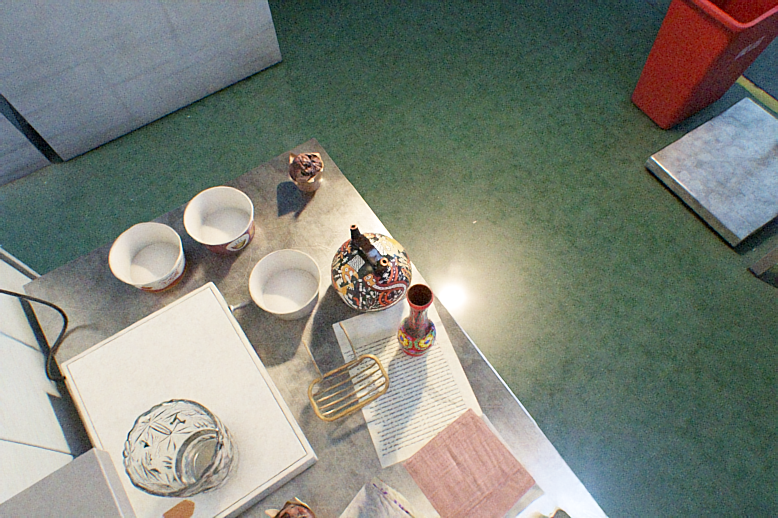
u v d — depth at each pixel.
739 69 2.209
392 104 2.425
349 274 1.058
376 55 2.546
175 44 2.171
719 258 2.090
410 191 2.234
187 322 1.078
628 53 2.529
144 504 0.942
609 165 2.274
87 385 1.028
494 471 1.014
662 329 1.975
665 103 2.252
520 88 2.453
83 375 1.036
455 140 2.339
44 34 1.890
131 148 2.336
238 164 2.298
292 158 1.266
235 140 2.350
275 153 2.320
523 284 2.054
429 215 2.185
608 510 1.729
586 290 2.041
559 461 1.029
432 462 1.021
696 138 2.226
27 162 2.238
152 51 2.140
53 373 1.136
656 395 1.877
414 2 2.686
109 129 2.297
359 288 1.058
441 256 2.107
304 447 0.976
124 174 2.281
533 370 1.916
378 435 1.051
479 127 2.366
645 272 2.069
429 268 2.086
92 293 1.183
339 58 2.540
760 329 1.971
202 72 2.336
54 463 0.936
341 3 2.689
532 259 2.097
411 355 1.105
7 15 1.801
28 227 2.180
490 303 2.023
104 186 2.257
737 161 2.176
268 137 2.355
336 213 1.261
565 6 2.661
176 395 1.018
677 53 2.077
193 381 1.029
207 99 2.445
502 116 2.389
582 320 1.992
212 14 2.162
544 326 1.984
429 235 2.147
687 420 1.842
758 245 2.111
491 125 2.369
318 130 2.369
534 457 1.032
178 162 2.304
